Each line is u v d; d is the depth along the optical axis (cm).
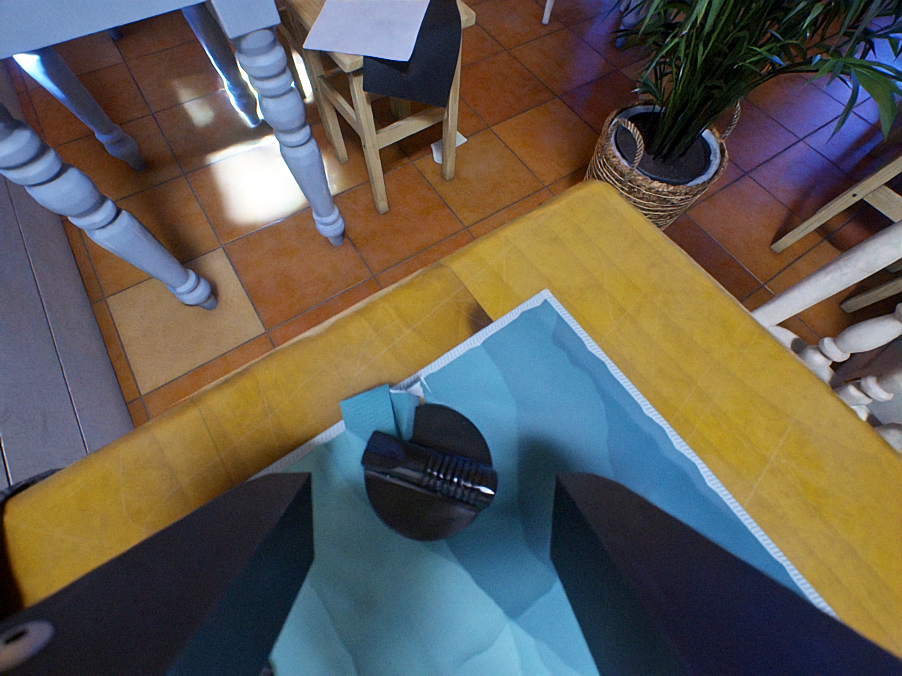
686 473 12.9
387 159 120.0
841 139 133.7
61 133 117.9
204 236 105.5
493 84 136.6
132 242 68.4
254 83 61.5
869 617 11.6
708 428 13.7
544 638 10.9
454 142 105.5
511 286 15.6
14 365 64.7
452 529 11.4
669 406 13.9
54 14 42.4
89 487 12.0
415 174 118.0
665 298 15.8
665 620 5.0
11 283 74.6
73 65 130.3
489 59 142.1
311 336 14.6
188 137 119.7
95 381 81.1
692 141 85.6
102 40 136.1
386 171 118.0
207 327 94.9
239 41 54.7
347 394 13.6
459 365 14.1
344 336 14.4
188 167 114.9
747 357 14.9
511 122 129.2
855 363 87.2
